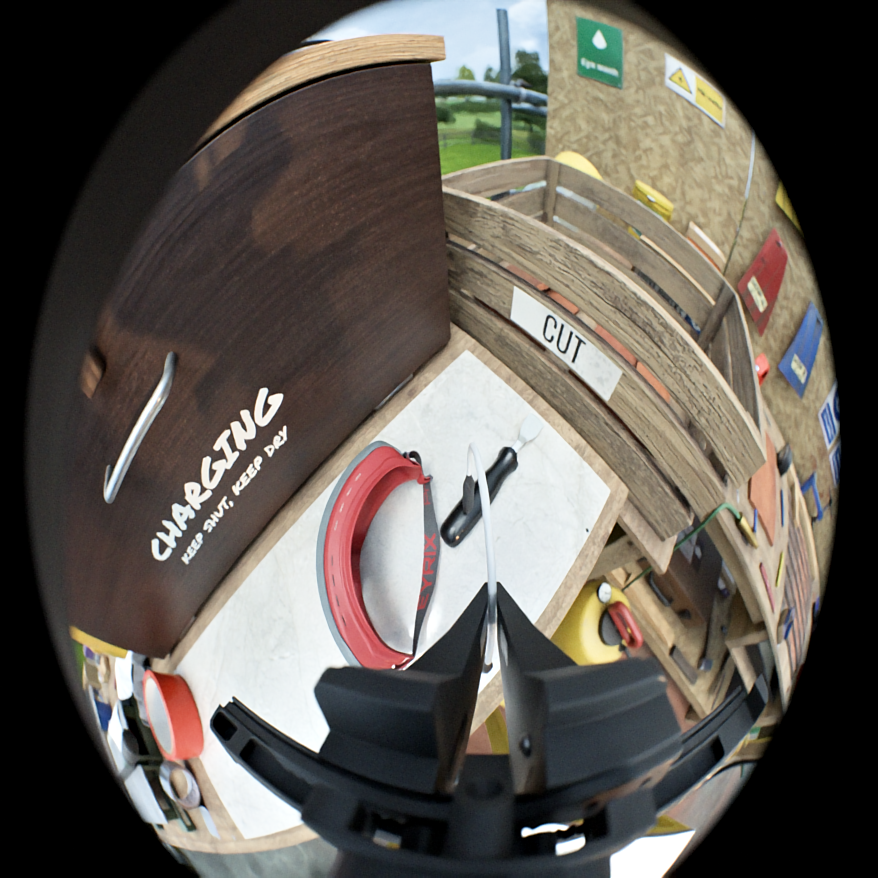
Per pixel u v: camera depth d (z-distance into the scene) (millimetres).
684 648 523
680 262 275
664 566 240
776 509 178
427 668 62
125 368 76
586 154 497
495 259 476
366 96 101
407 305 253
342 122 106
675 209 359
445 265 256
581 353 249
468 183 321
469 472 197
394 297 235
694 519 603
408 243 209
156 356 97
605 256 427
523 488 259
